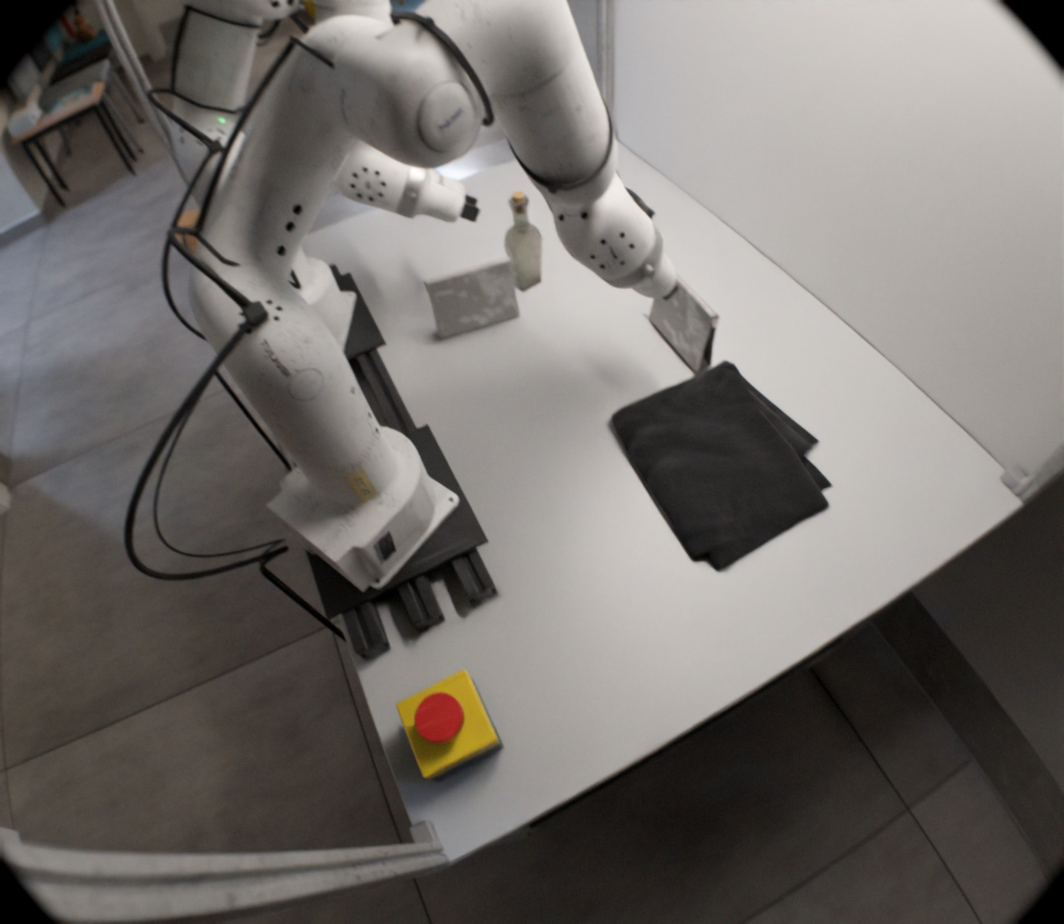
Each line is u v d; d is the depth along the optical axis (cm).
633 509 64.0
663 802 109.7
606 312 81.5
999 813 100.6
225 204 41.5
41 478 167.8
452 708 46.4
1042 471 56.3
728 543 59.3
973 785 104.4
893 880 97.3
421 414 73.9
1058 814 85.6
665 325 76.5
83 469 168.2
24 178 245.0
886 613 117.1
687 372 74.3
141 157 287.2
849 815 104.7
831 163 67.0
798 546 60.0
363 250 94.4
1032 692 86.0
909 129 55.5
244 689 128.0
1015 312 53.9
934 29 47.1
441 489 62.5
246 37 58.1
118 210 256.4
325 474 48.4
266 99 39.0
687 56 80.2
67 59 305.6
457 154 36.6
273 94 38.7
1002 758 97.4
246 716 124.6
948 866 97.0
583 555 61.4
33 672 132.7
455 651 56.9
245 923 101.5
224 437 169.9
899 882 96.9
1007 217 50.3
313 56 36.2
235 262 42.0
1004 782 98.6
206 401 178.9
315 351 39.4
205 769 118.5
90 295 219.2
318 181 44.1
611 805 110.2
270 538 149.5
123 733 123.5
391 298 87.0
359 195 68.1
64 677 131.7
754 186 81.2
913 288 64.6
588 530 63.0
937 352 65.3
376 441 50.1
